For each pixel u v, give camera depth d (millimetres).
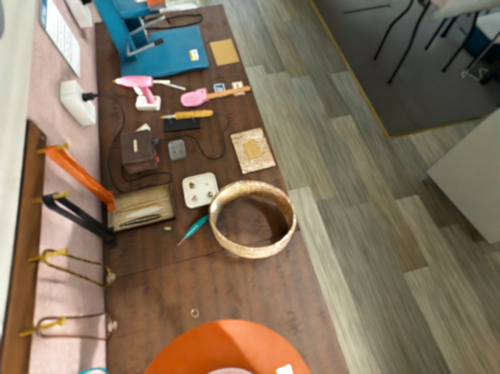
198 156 1034
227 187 843
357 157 2118
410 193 1994
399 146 2165
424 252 1814
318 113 2296
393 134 2213
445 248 1827
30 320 507
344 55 2591
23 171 580
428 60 2571
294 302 823
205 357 604
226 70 1223
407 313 1658
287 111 2301
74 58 1003
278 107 2318
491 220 1647
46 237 633
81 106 868
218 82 1193
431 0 1851
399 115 2296
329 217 1911
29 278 526
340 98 2367
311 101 2350
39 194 609
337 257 1795
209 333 621
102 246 895
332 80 2455
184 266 864
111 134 1073
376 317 1647
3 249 483
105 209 942
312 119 2268
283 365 599
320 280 1734
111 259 871
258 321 800
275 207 951
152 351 766
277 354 608
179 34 1279
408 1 2940
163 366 596
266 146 1049
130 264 865
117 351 766
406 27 2766
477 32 2496
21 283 505
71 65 963
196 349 609
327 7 2892
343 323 1631
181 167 1014
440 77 2481
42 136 670
